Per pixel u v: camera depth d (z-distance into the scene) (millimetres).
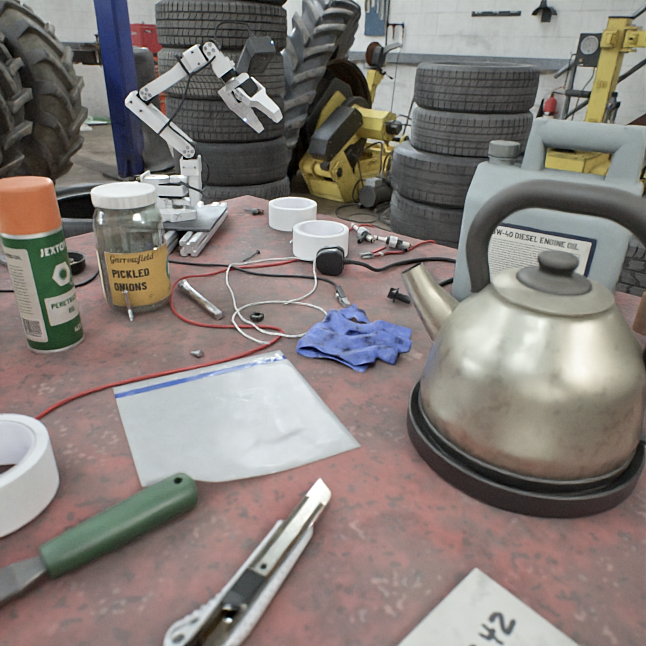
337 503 453
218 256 966
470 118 2179
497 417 434
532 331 427
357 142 4908
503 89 2138
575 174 706
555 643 343
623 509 455
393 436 533
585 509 439
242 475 479
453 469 465
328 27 4090
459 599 369
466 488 461
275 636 350
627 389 422
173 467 486
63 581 381
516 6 5505
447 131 2232
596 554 414
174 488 427
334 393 596
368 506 451
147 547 409
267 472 483
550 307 427
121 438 519
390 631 355
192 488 431
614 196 408
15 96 3569
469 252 481
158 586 380
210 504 448
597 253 677
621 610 373
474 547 416
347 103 4664
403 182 2388
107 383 601
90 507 442
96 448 506
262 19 2385
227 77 946
